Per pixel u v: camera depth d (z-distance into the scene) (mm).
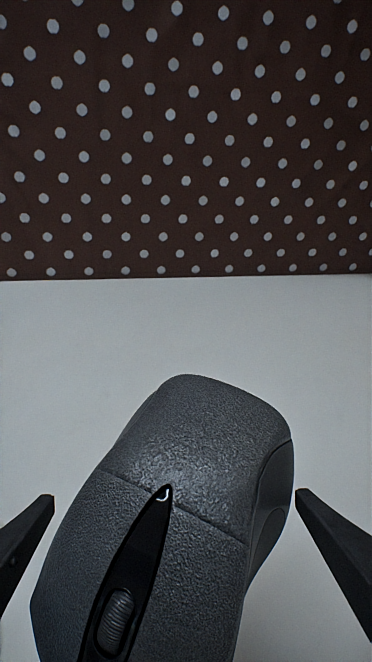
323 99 503
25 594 256
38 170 489
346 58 483
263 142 518
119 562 121
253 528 124
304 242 606
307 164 544
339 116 518
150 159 505
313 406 408
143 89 463
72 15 417
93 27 425
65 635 126
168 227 557
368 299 590
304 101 501
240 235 582
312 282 619
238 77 474
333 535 113
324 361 467
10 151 473
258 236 588
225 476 126
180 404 147
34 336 464
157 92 468
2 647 233
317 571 280
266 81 481
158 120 483
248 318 527
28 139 470
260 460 133
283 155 532
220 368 444
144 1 421
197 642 114
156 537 121
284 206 570
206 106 484
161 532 121
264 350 475
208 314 527
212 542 118
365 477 345
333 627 254
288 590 269
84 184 507
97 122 473
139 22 430
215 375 434
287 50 468
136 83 459
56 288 551
